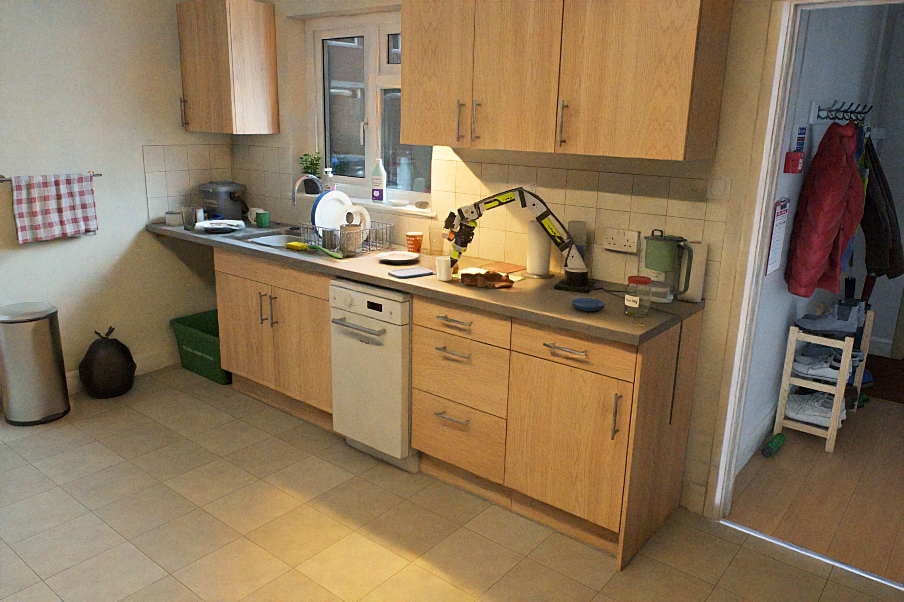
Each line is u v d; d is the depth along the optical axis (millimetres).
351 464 3187
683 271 2612
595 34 2422
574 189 2940
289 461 3201
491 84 2732
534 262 2956
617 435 2374
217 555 2514
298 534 2650
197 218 4044
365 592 2339
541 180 3033
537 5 2541
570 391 2462
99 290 3932
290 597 2306
